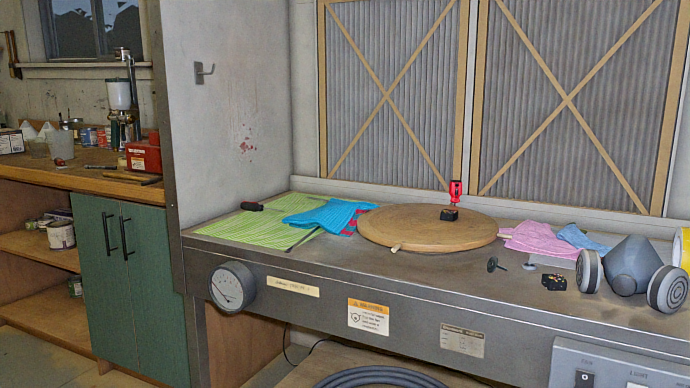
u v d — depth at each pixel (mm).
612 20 1260
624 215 1323
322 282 1149
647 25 1221
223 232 1360
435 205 1444
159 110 1277
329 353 2079
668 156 1252
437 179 1570
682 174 1264
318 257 1182
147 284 1857
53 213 2687
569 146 1369
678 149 1257
